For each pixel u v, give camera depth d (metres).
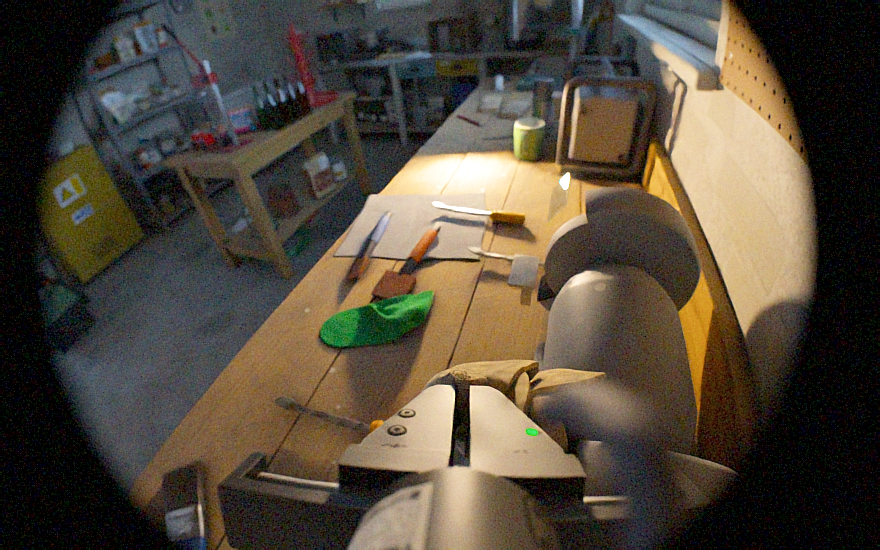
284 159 3.787
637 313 0.263
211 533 0.312
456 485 0.079
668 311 0.273
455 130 1.200
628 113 0.723
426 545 0.061
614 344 0.245
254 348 0.521
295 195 2.545
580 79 0.696
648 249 0.337
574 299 0.306
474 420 0.142
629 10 1.299
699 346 0.375
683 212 0.502
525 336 0.481
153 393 1.493
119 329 1.874
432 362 0.467
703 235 0.464
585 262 0.392
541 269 0.586
